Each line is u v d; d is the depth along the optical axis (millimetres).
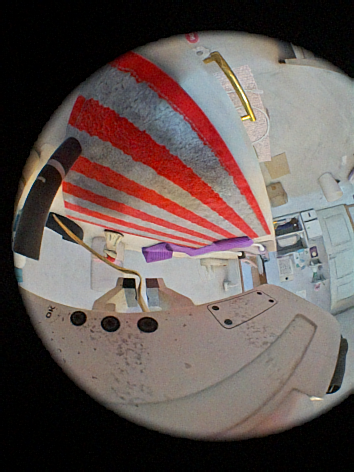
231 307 54
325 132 417
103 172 53
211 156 69
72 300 109
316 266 1703
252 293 71
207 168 79
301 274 1933
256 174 95
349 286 1190
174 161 68
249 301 61
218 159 72
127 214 117
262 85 230
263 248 398
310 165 815
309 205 1642
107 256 138
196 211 140
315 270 1691
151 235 199
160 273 447
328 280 1604
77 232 100
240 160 79
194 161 71
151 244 271
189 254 416
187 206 127
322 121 337
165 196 104
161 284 74
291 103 302
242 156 75
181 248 318
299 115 370
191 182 92
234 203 133
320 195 1327
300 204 1607
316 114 306
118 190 77
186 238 242
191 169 78
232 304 56
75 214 77
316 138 507
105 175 56
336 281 1383
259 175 99
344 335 609
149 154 56
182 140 53
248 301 61
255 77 184
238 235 261
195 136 52
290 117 408
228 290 966
